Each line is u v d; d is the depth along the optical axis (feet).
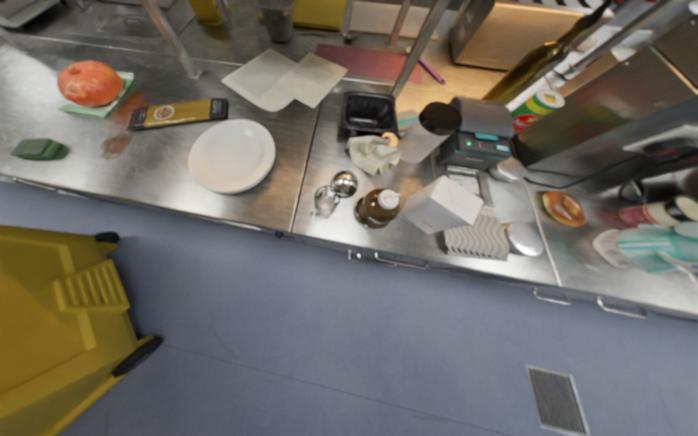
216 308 3.826
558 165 1.846
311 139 2.115
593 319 3.794
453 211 1.245
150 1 1.818
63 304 2.647
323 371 3.423
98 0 3.420
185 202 1.778
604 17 1.957
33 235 2.885
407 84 2.521
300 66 2.662
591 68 2.220
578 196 1.835
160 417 3.157
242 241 4.398
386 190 1.362
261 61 2.707
